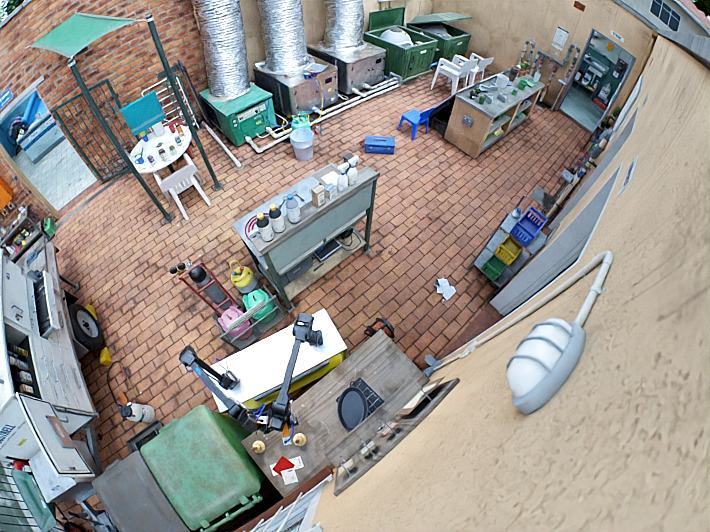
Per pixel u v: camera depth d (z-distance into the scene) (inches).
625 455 5.98
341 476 42.76
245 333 104.36
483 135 145.33
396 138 168.31
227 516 49.86
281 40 148.46
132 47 115.72
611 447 7.07
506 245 108.84
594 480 6.46
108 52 107.44
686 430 3.70
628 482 4.76
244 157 161.47
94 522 48.39
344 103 183.65
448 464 19.49
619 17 101.08
